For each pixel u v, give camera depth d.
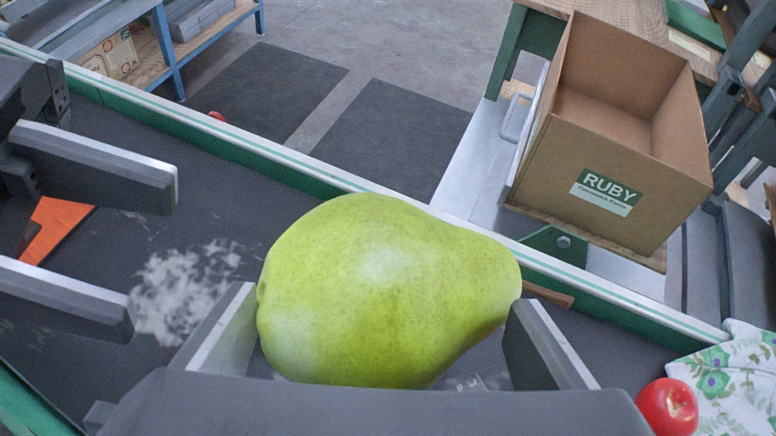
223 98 1.882
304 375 0.118
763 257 0.879
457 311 0.123
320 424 0.066
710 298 0.869
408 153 1.778
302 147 1.749
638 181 0.611
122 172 0.127
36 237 0.502
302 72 2.043
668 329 0.501
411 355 0.112
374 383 0.113
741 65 0.822
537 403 0.073
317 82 2.004
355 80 2.049
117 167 0.127
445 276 0.122
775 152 0.915
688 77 0.770
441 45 2.324
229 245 0.538
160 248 0.523
